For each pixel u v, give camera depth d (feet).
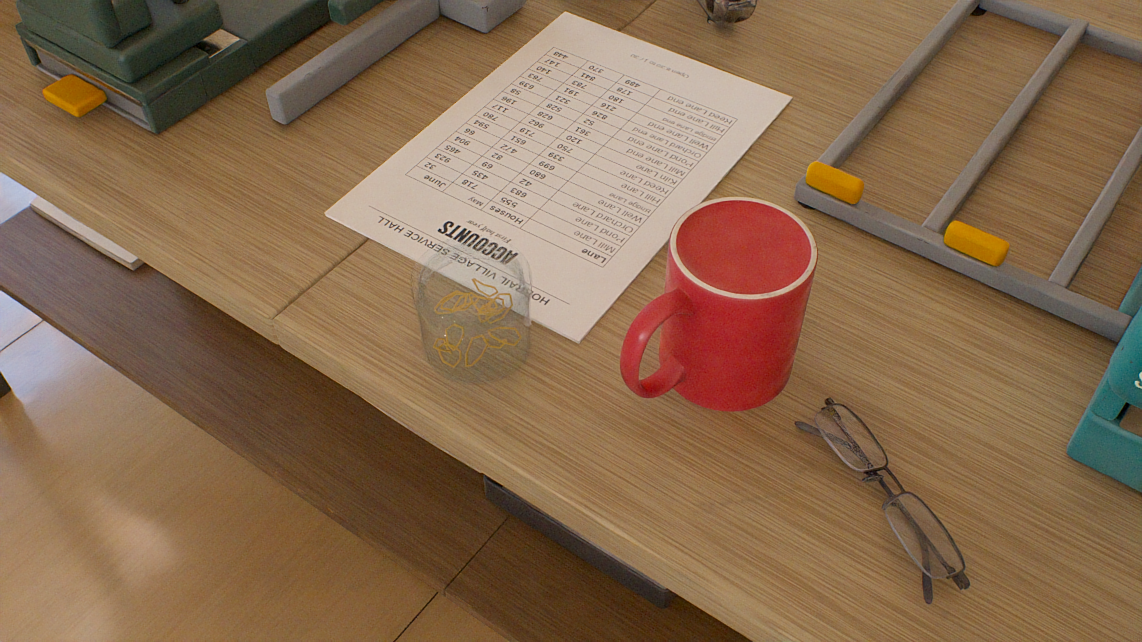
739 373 2.034
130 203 2.511
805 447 2.072
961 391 2.160
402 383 2.170
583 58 2.863
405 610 4.570
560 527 3.725
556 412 2.124
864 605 1.860
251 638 4.487
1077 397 2.151
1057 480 2.025
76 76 2.723
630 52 2.881
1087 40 2.892
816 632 1.827
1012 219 2.482
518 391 2.158
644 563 1.966
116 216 2.482
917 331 2.262
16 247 4.783
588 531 2.019
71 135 2.669
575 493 2.004
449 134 2.659
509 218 2.466
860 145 2.650
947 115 2.727
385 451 4.084
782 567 1.906
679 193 2.522
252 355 4.386
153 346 4.416
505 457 2.055
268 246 2.420
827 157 2.530
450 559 3.790
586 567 3.771
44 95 2.692
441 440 2.153
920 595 1.872
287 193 2.534
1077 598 1.869
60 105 2.672
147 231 2.451
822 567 1.906
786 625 1.835
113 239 2.534
